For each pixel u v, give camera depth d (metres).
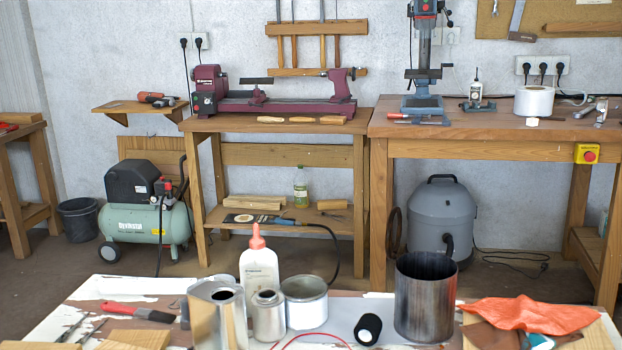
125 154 3.249
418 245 2.735
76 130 3.286
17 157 3.354
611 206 2.186
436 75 2.329
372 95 2.859
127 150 3.222
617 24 2.428
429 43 2.463
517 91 2.288
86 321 1.183
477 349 1.014
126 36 3.014
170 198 2.836
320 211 2.938
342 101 2.563
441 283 1.013
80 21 3.037
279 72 2.841
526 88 2.321
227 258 3.023
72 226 3.222
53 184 3.322
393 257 1.067
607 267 2.254
